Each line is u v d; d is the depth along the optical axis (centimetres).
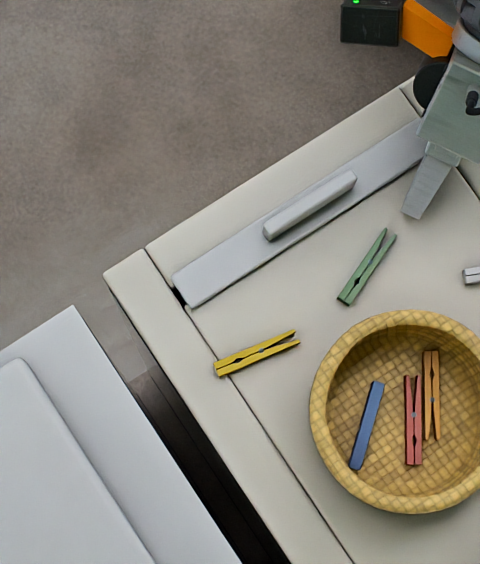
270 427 91.9
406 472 90.8
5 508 87.6
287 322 93.5
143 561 87.2
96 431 91.4
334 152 96.3
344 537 90.4
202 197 190.0
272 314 93.6
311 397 85.8
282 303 93.7
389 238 95.0
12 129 191.3
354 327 86.7
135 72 193.7
